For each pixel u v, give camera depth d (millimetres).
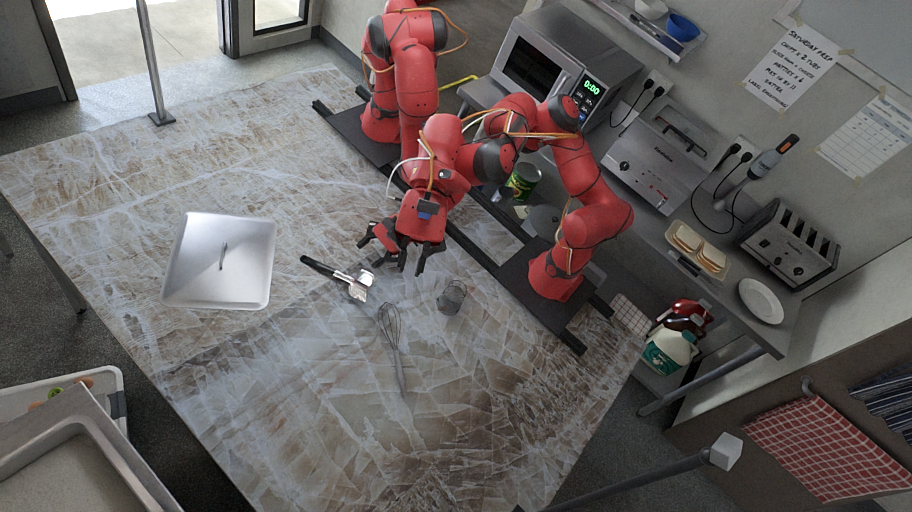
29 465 871
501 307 1569
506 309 1571
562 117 1287
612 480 2223
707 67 2048
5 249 1870
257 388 1173
